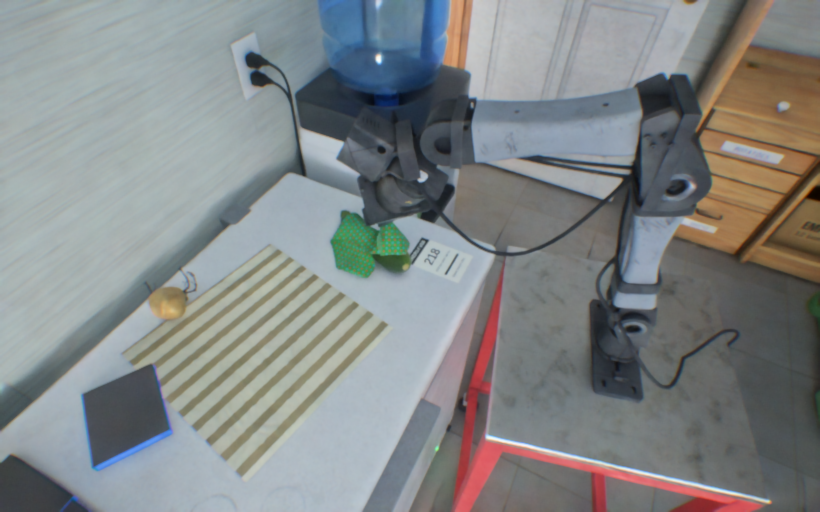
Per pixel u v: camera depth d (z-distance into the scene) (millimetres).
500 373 739
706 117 1701
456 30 2044
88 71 645
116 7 648
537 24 1839
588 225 2140
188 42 772
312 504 573
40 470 594
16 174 611
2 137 581
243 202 1051
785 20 1680
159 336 729
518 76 2023
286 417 645
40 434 625
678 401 712
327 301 780
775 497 1373
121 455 598
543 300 838
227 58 858
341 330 742
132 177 769
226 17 823
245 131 972
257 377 685
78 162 679
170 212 870
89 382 676
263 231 889
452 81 1038
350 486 588
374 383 683
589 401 710
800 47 1712
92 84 657
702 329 802
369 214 648
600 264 898
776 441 1485
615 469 653
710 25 1792
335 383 681
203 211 947
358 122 530
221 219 909
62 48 606
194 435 627
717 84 1594
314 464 605
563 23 1798
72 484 584
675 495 1372
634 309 650
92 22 627
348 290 797
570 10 1755
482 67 2069
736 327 1775
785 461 1443
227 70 869
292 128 1115
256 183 1068
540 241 2065
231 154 960
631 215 557
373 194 653
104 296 805
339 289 798
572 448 662
